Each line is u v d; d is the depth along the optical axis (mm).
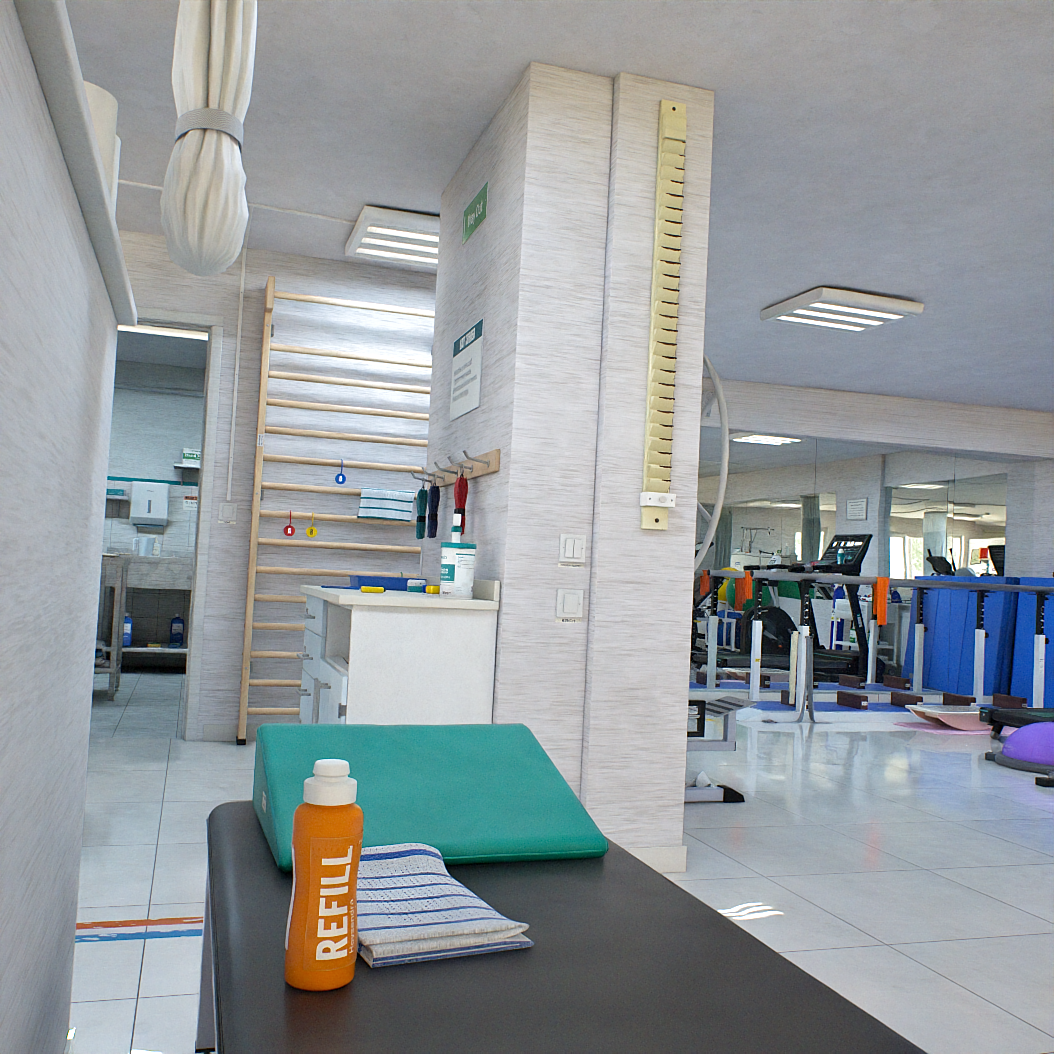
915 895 3114
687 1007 1064
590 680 3185
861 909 2949
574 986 1104
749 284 5496
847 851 3601
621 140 3258
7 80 770
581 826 1636
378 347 5486
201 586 5164
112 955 2333
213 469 5199
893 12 2858
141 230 5101
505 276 3350
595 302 3269
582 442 3241
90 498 1563
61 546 1259
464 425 3750
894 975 2451
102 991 2138
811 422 8205
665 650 3252
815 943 2646
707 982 1133
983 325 6083
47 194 985
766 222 4551
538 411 3200
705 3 2861
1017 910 3015
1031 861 3591
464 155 3986
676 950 1227
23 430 938
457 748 1836
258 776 1768
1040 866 3529
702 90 3351
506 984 1098
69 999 1756
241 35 1602
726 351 7093
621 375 3234
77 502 1397
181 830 3436
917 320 6046
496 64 3262
